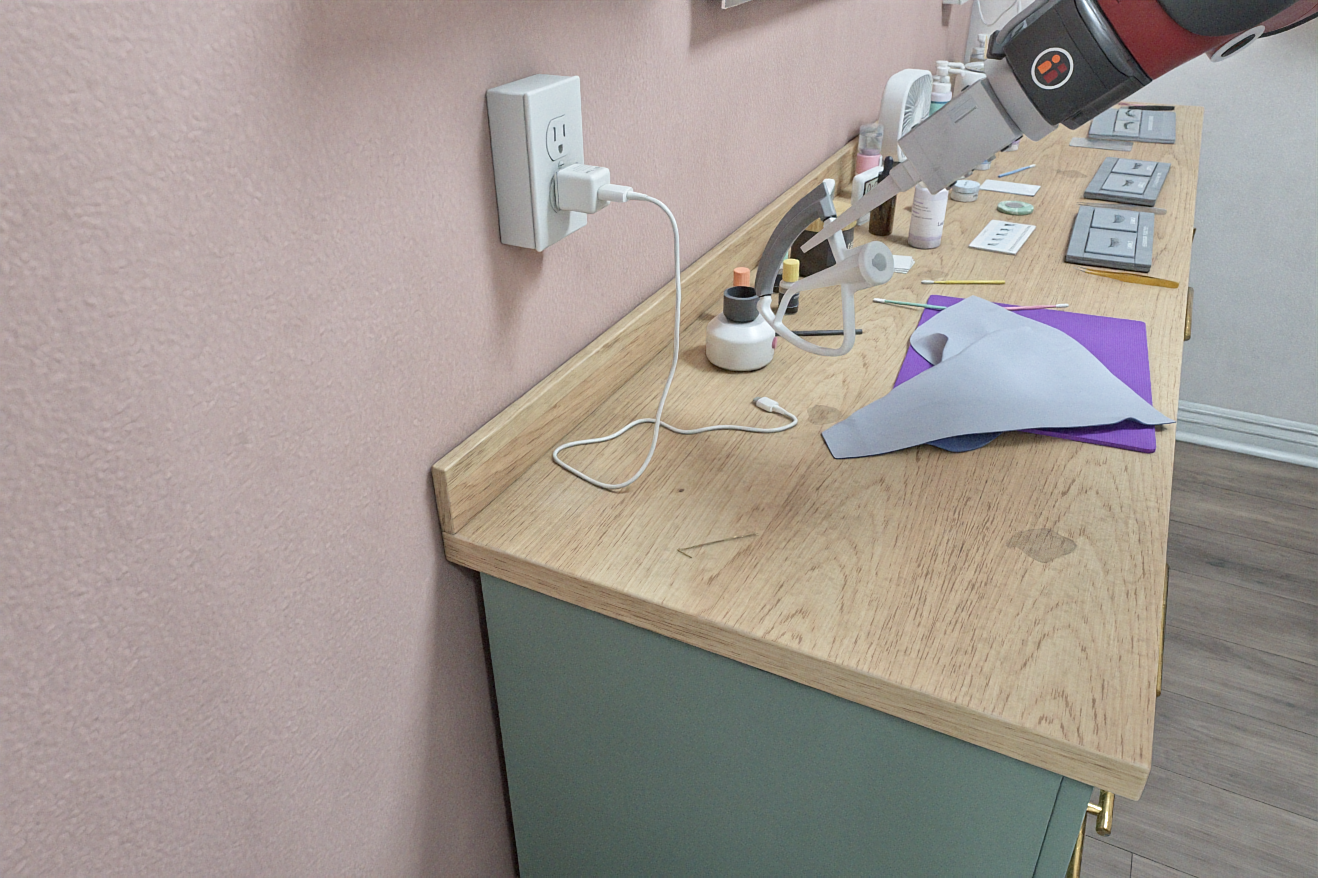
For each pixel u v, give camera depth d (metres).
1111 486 0.775
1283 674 1.680
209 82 0.473
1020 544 0.710
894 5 1.561
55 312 0.430
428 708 0.779
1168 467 0.798
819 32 1.263
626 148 0.864
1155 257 1.213
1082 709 0.573
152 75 0.446
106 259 0.446
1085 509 0.748
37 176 0.410
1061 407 0.862
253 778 0.613
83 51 0.416
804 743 0.671
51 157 0.414
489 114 0.671
